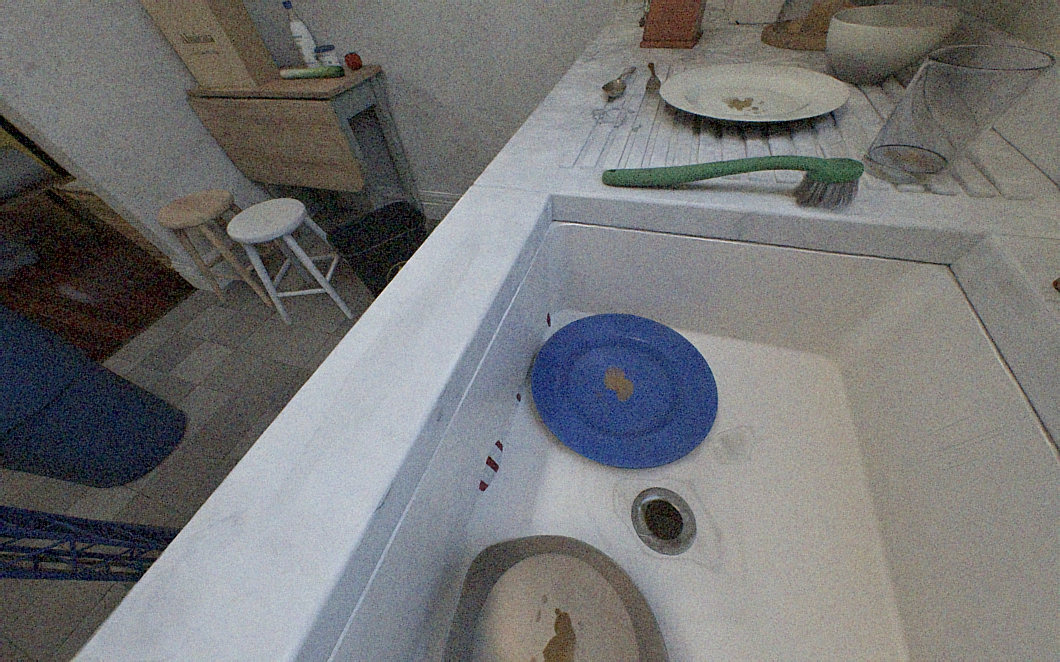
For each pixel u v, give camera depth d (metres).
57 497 1.142
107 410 1.024
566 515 0.363
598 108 0.527
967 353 0.285
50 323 1.721
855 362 0.414
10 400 0.837
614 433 0.405
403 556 0.238
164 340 1.574
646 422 0.414
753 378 0.445
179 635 0.163
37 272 2.031
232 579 0.176
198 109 1.470
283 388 1.346
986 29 0.438
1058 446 0.217
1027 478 0.228
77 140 1.249
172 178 1.518
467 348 0.264
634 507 0.361
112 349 1.566
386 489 0.200
